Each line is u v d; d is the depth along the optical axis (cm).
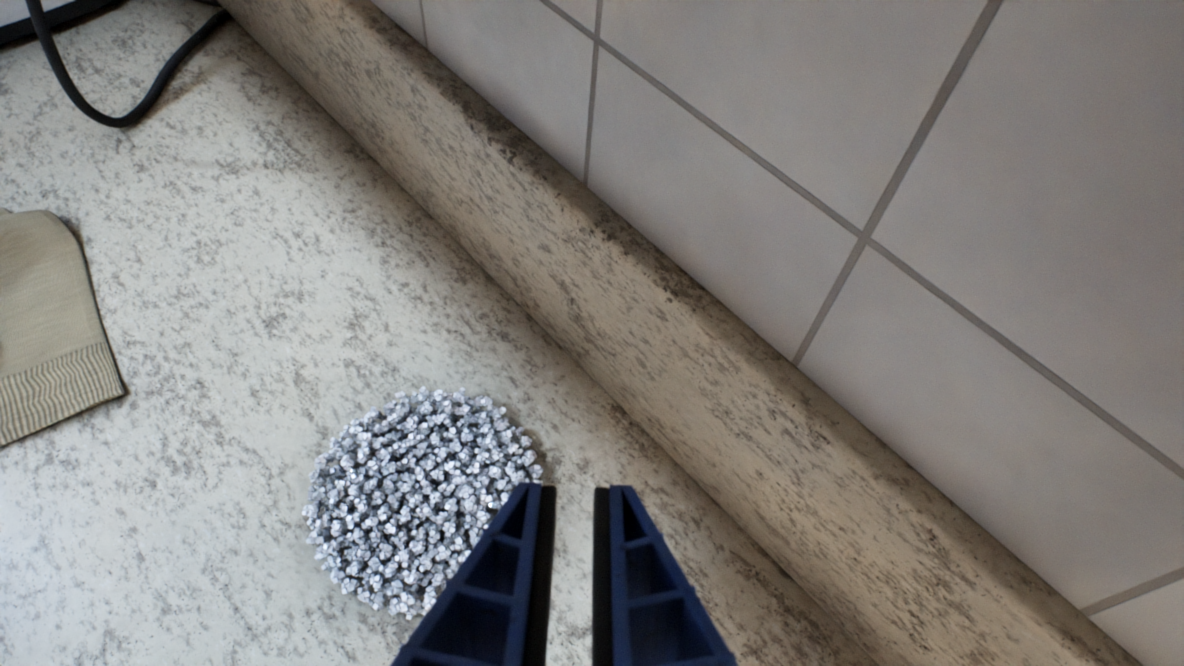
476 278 39.1
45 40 36.2
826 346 23.5
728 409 27.6
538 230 31.7
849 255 20.7
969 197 16.9
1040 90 14.5
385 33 34.0
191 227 39.6
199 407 33.8
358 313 37.3
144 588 29.3
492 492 31.3
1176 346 15.2
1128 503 18.1
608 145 26.7
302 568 30.2
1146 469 17.2
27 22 45.8
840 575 27.9
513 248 34.7
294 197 41.3
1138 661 20.7
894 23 16.0
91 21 48.6
